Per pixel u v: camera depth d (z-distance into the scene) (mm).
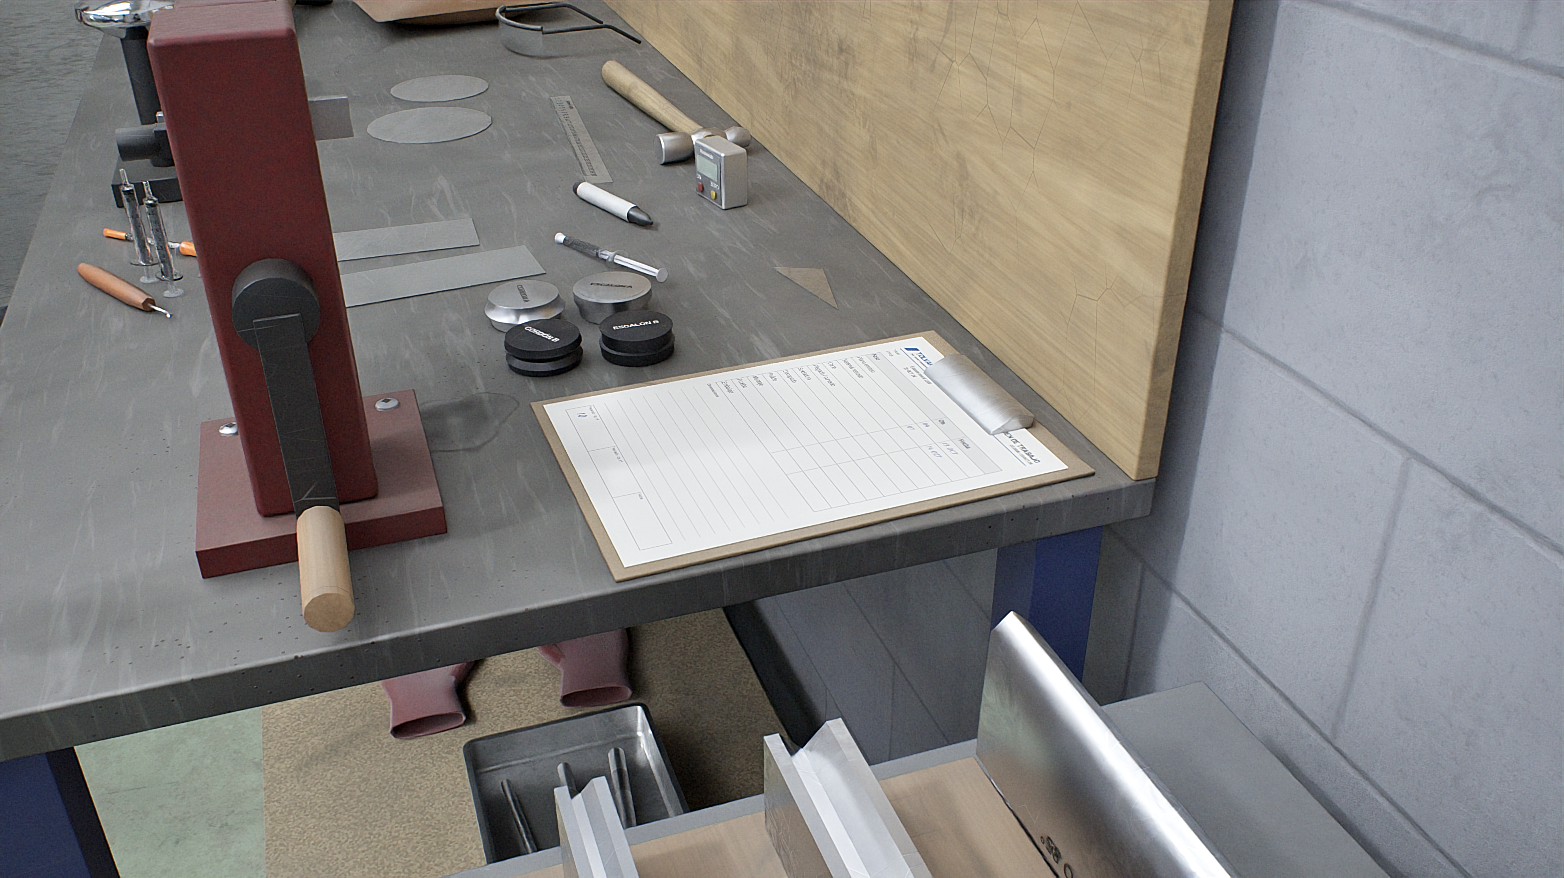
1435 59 632
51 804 725
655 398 953
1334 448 745
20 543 807
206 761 1920
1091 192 847
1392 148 667
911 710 1459
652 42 1839
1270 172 756
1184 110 742
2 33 2134
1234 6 761
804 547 798
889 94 1117
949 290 1071
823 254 1192
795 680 1883
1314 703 800
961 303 1054
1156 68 760
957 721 1338
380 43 1868
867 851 597
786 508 828
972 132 987
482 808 1586
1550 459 609
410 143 1474
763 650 2025
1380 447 710
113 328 1069
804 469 868
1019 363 979
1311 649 794
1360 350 712
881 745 1575
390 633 730
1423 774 722
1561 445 602
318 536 735
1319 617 782
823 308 1093
